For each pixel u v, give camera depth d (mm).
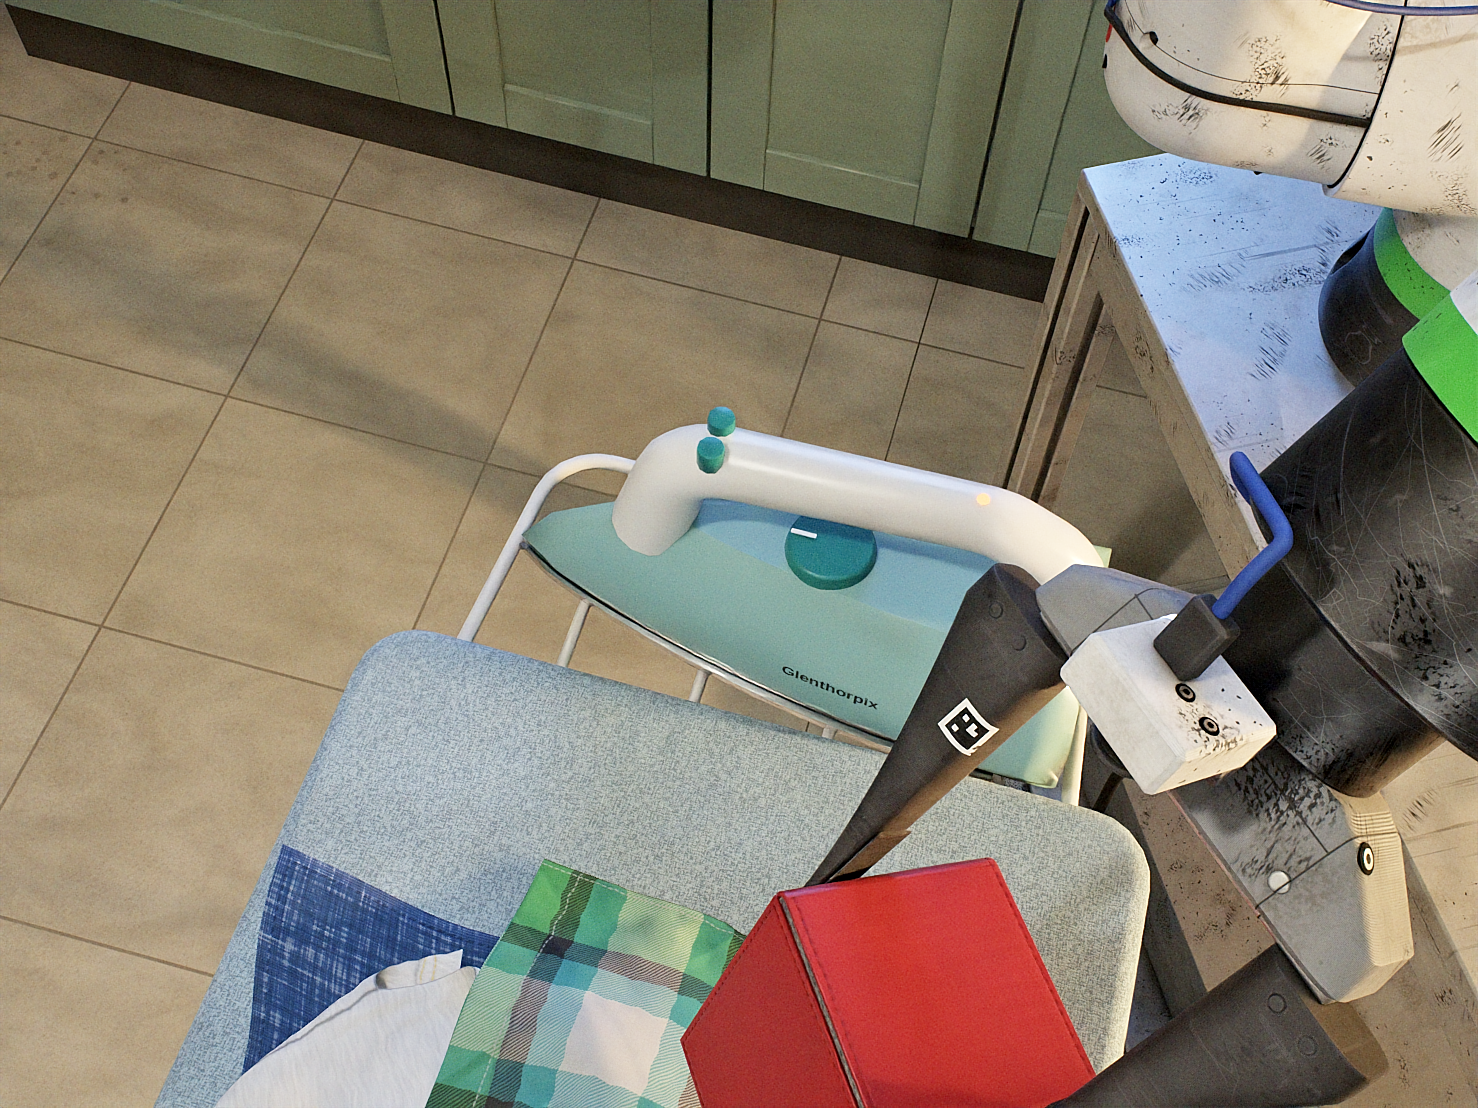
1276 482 427
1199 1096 455
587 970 719
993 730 504
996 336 2020
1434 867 880
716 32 1742
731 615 787
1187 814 455
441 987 724
